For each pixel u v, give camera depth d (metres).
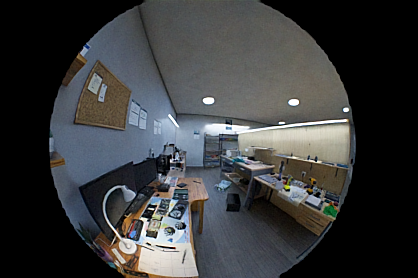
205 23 0.416
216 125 4.878
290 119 3.408
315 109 1.431
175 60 1.120
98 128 0.376
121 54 0.325
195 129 4.723
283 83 1.234
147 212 0.550
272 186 0.992
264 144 1.979
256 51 0.739
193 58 1.105
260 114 3.738
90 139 0.302
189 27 0.478
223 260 0.437
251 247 0.548
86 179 0.226
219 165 4.617
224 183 2.705
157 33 0.481
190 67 1.343
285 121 3.971
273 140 1.682
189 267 0.153
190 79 1.748
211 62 1.196
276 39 0.345
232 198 1.605
